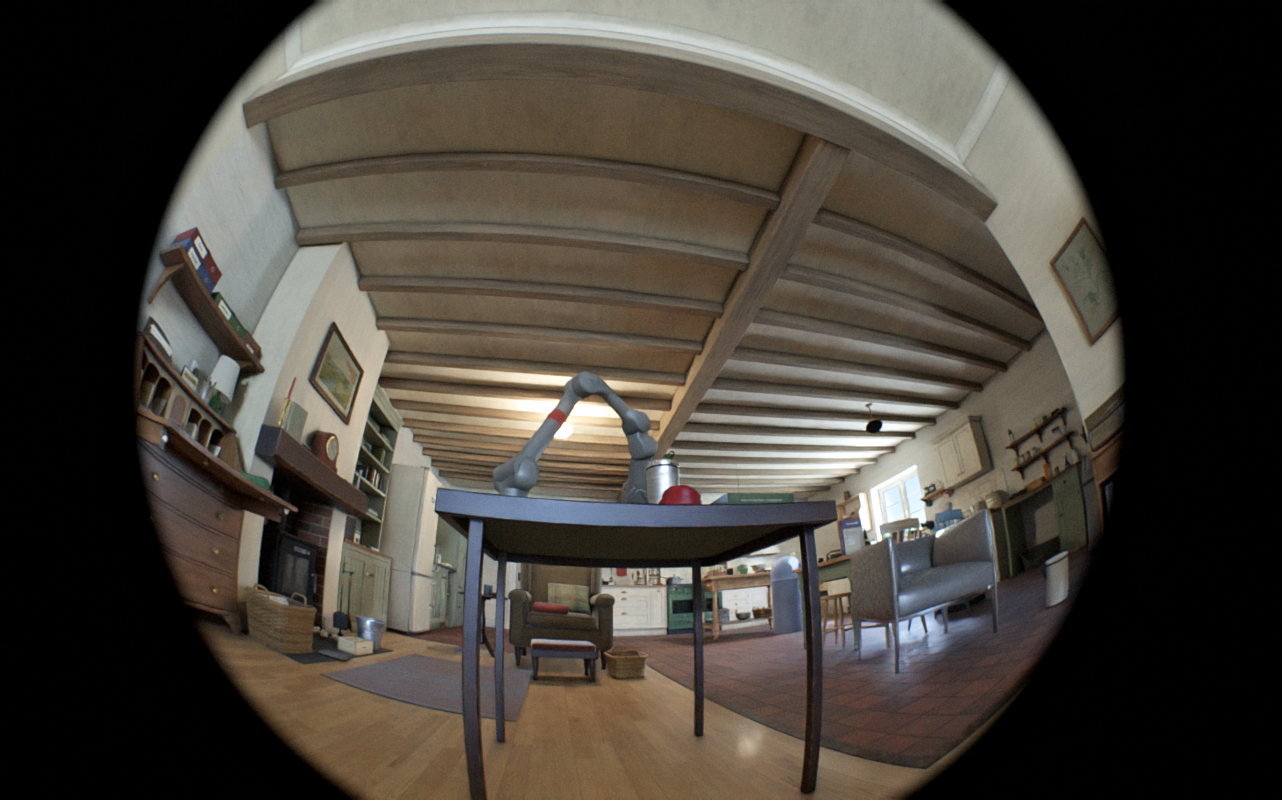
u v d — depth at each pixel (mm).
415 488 3981
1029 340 3264
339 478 2252
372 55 1168
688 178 2063
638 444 1240
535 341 3496
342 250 2294
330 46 1295
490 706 1345
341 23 1180
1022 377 3411
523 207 2302
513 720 1194
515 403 4467
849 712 993
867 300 2984
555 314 3195
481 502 684
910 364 3803
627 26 1590
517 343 3514
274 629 1105
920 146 1634
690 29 1607
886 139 1574
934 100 1666
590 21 1558
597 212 2364
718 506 757
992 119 1501
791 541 7937
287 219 1956
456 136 1822
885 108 1840
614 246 2484
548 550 1240
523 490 884
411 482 4002
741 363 3814
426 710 1099
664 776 733
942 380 3981
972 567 1418
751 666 2425
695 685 1183
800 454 6003
